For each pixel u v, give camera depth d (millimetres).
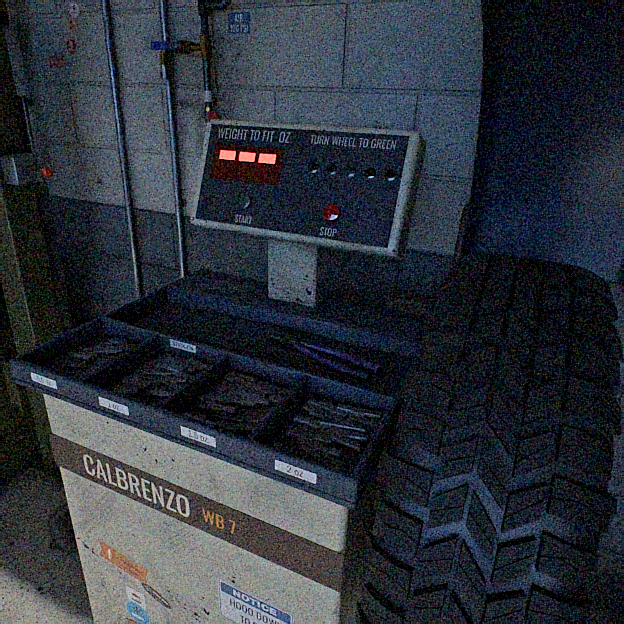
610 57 862
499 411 517
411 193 906
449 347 571
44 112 1722
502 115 1033
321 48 1239
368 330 972
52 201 1869
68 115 1679
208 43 1317
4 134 1380
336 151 941
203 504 786
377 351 970
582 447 484
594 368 524
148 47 1453
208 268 1653
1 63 1335
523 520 477
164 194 1623
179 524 837
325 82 1265
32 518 1674
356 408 765
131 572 968
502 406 518
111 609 1067
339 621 762
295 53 1271
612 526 1360
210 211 1049
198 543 832
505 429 507
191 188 1567
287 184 980
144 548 915
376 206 908
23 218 1482
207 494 773
